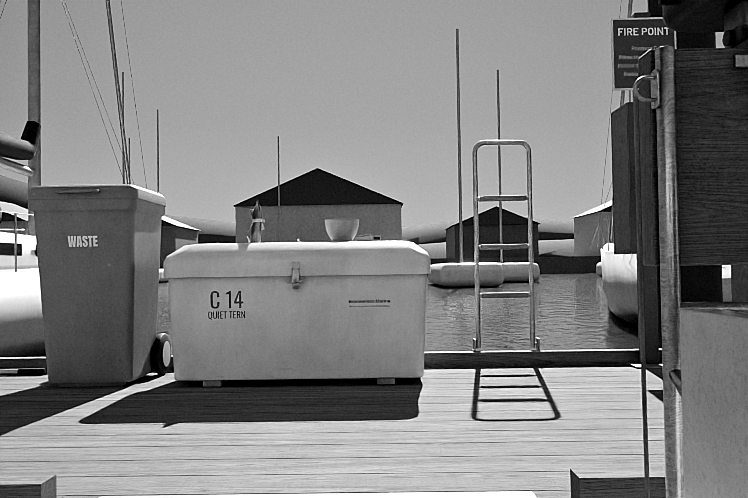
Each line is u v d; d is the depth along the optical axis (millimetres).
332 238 3292
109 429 2277
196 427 2287
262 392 2918
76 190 3021
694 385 802
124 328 3093
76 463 1879
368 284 3040
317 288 3042
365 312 3042
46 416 2497
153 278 3377
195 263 3031
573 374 3272
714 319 752
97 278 3083
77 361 3101
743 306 950
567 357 3574
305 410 2535
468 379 3173
